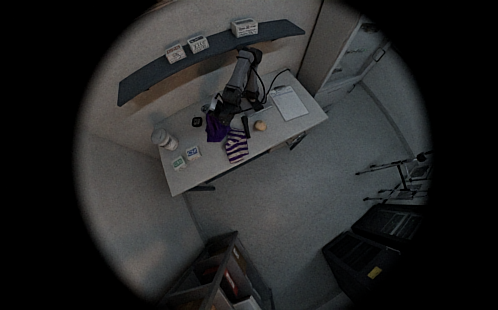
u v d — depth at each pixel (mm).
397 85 1431
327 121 1855
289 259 1362
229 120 555
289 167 1672
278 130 851
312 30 717
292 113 882
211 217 1513
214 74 783
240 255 1229
